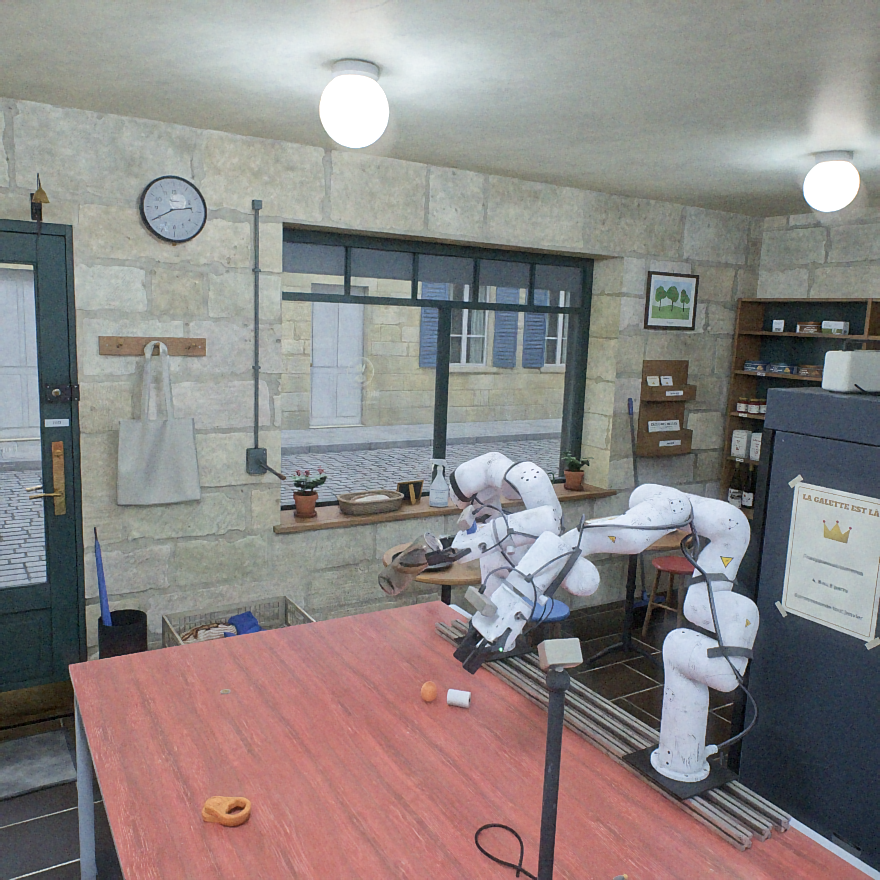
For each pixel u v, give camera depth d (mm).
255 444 3734
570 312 5002
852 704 2323
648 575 5378
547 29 2112
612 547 1644
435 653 2367
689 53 2253
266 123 3288
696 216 5085
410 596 4379
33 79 2777
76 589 3446
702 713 1684
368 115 2433
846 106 2715
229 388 3658
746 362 5330
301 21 2129
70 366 3295
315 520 3996
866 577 2266
